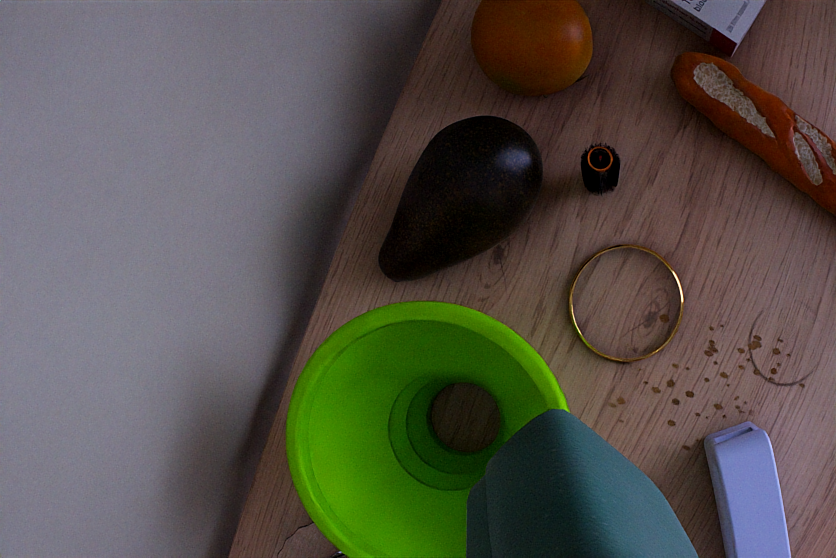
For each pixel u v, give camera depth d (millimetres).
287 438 308
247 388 412
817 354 321
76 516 279
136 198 246
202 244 304
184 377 335
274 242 370
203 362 349
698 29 330
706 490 341
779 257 328
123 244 249
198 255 305
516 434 54
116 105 211
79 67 186
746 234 334
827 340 319
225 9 241
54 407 241
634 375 355
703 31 327
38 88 173
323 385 315
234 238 329
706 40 335
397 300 395
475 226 328
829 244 318
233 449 427
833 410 317
